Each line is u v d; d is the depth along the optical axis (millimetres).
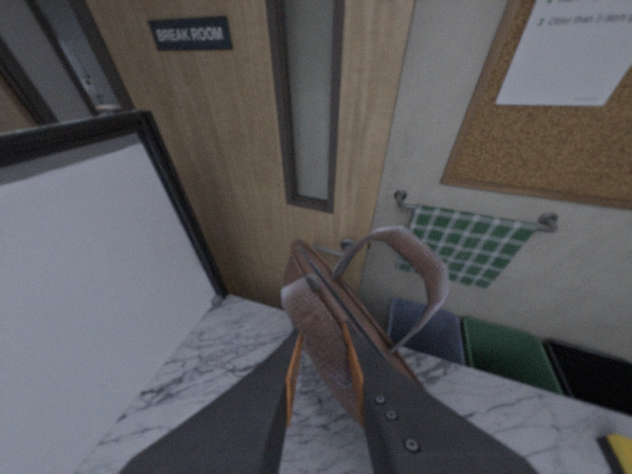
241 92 608
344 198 689
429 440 61
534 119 559
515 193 667
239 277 1246
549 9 452
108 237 428
